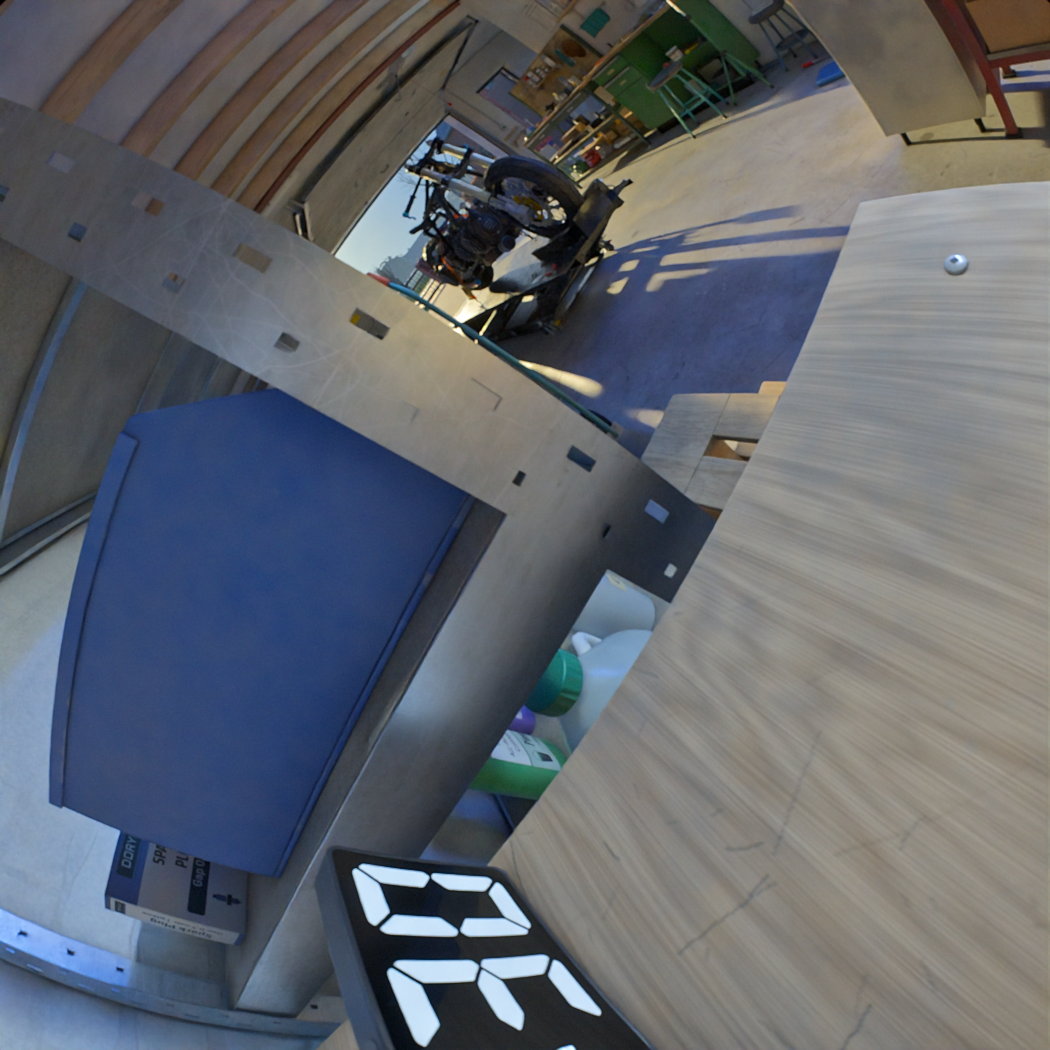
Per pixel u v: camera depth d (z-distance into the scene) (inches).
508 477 5.75
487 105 233.15
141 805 5.79
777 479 4.92
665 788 4.33
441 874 4.73
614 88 117.14
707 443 30.12
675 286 77.61
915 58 26.11
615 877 4.17
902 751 2.69
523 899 4.80
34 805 8.61
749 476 5.29
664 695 4.94
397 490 6.42
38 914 5.76
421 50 140.03
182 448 5.12
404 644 6.79
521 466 5.71
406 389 4.95
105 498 4.73
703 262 73.25
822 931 2.39
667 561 7.00
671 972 3.08
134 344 23.51
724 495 27.05
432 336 4.89
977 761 2.16
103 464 27.21
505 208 83.89
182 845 6.24
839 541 3.99
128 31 24.87
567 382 96.32
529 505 5.89
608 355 86.80
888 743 2.82
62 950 5.30
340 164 159.57
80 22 18.43
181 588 5.51
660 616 23.03
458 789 6.91
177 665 5.69
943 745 2.44
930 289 3.81
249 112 69.09
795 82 72.03
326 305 4.37
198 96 54.48
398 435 5.06
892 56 28.10
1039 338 2.57
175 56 39.78
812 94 64.40
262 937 6.82
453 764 6.73
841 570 3.86
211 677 5.94
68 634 4.79
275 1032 7.33
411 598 6.93
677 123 122.88
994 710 2.21
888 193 41.96
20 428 13.91
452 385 5.13
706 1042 2.37
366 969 2.75
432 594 6.73
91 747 5.25
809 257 51.53
